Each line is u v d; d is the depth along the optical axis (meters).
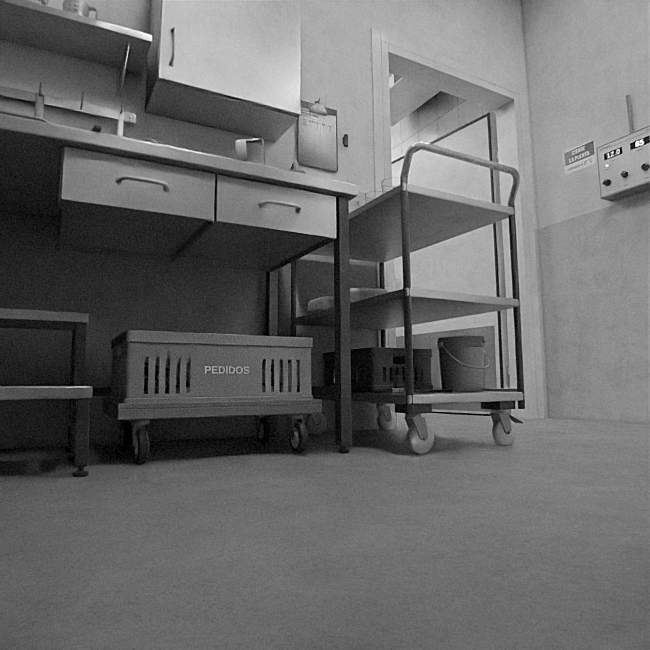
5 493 1.033
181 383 1.496
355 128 2.642
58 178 1.561
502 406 1.754
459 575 0.588
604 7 2.884
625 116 2.757
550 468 1.310
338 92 2.614
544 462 1.410
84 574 0.593
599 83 2.902
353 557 0.656
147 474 1.269
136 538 0.738
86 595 0.533
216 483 1.155
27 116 1.315
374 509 0.908
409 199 1.693
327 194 1.726
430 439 1.627
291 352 1.676
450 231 2.054
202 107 2.091
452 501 0.962
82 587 0.554
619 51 2.797
